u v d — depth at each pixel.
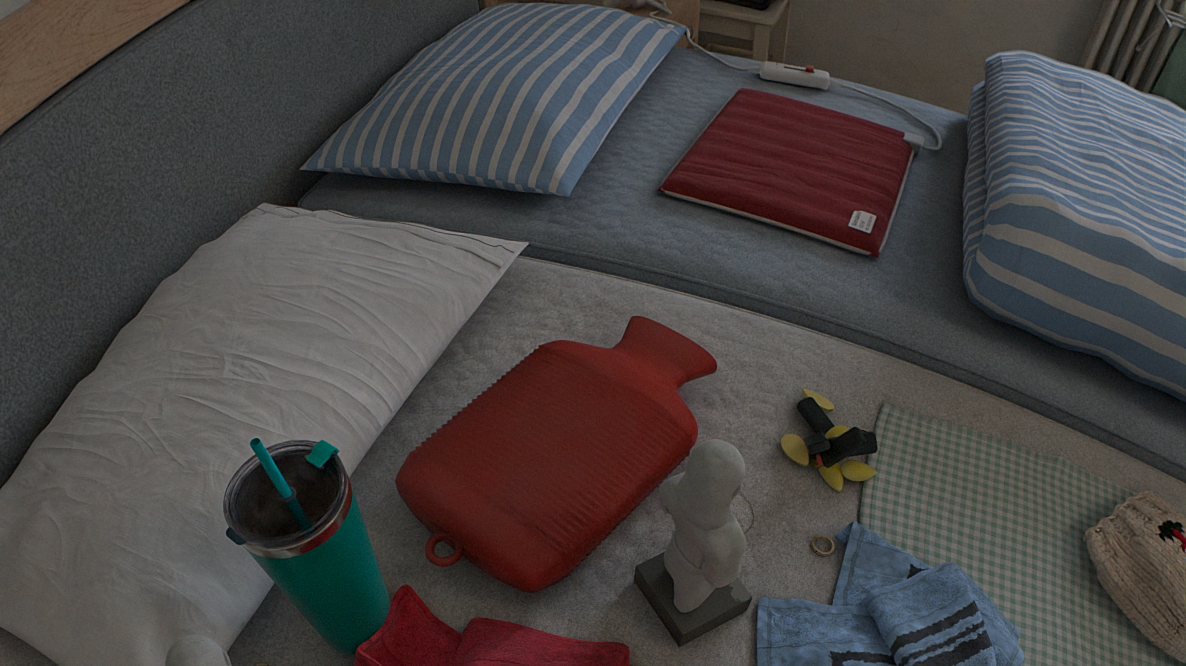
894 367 0.703
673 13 1.165
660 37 0.983
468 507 0.613
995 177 0.638
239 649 0.661
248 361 0.666
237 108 0.821
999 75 0.754
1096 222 0.558
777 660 0.577
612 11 0.973
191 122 0.766
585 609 0.631
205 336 0.690
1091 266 0.566
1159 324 0.554
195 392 0.657
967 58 1.487
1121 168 0.603
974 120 0.822
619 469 0.615
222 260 0.741
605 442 0.623
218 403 0.648
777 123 0.892
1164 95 1.065
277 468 0.452
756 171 0.842
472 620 0.632
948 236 0.789
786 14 1.556
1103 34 1.139
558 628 0.628
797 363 0.718
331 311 0.694
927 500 0.628
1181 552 0.509
